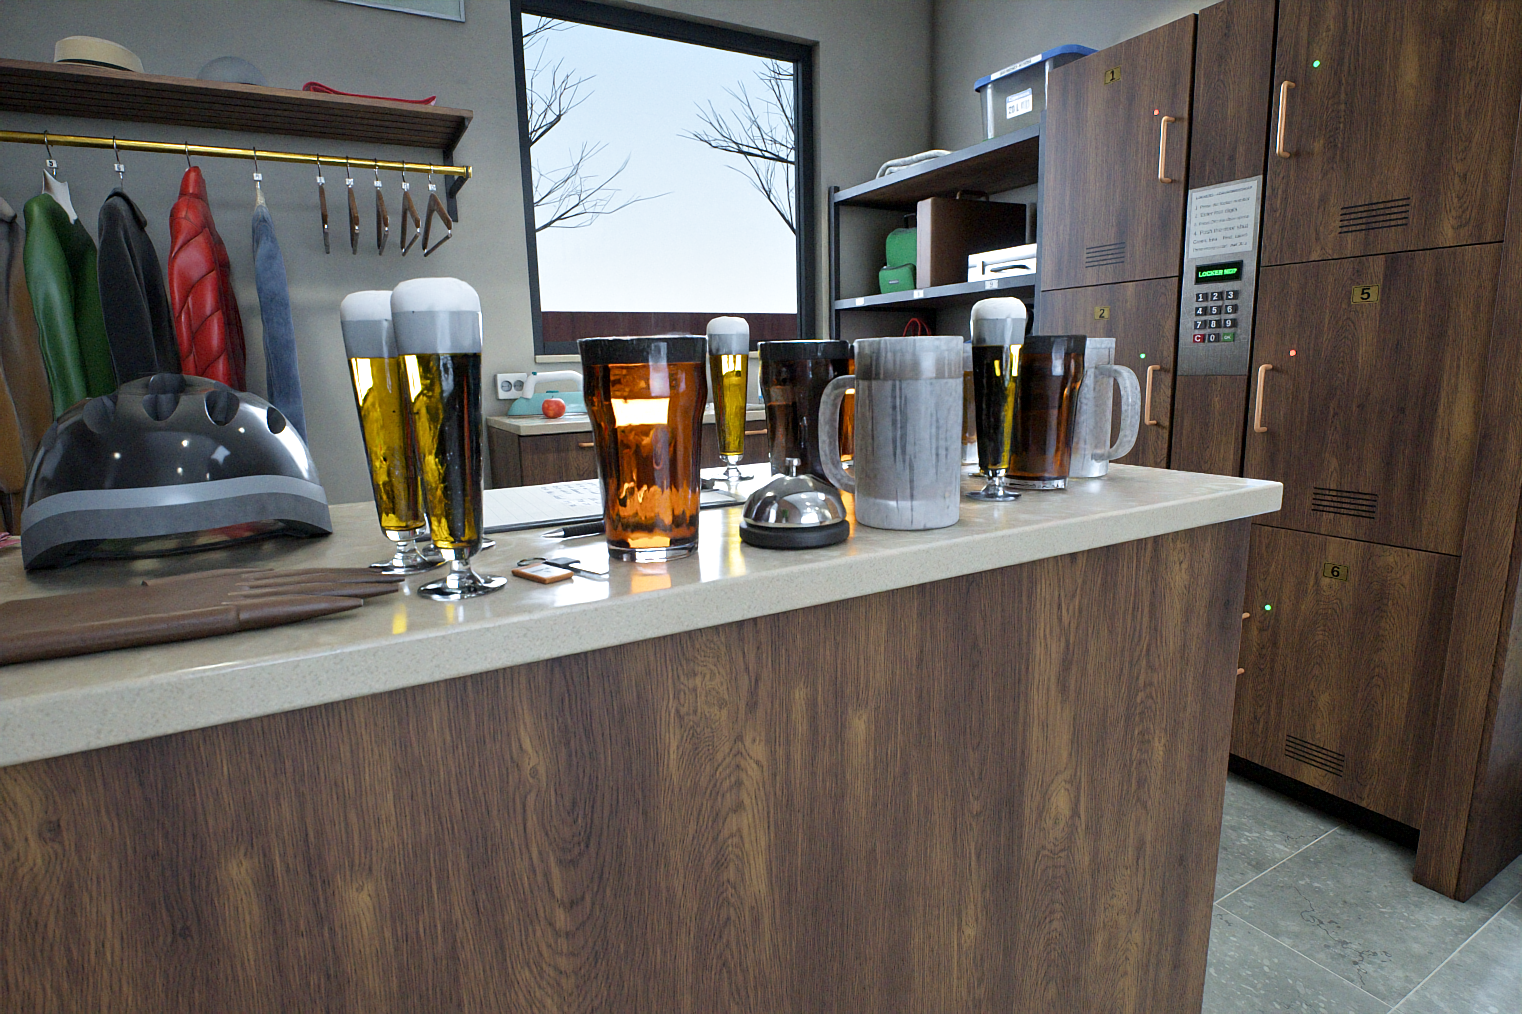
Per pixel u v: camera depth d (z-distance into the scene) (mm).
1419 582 1526
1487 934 1384
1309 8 1576
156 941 392
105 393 1959
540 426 2218
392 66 2354
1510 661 1388
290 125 2160
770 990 598
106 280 1679
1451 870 1474
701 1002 567
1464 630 1421
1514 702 1432
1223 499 747
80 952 376
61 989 374
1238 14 1699
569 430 2260
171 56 2094
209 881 400
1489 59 1343
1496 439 1351
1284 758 1791
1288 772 1786
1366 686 1627
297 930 424
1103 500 723
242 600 411
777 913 590
